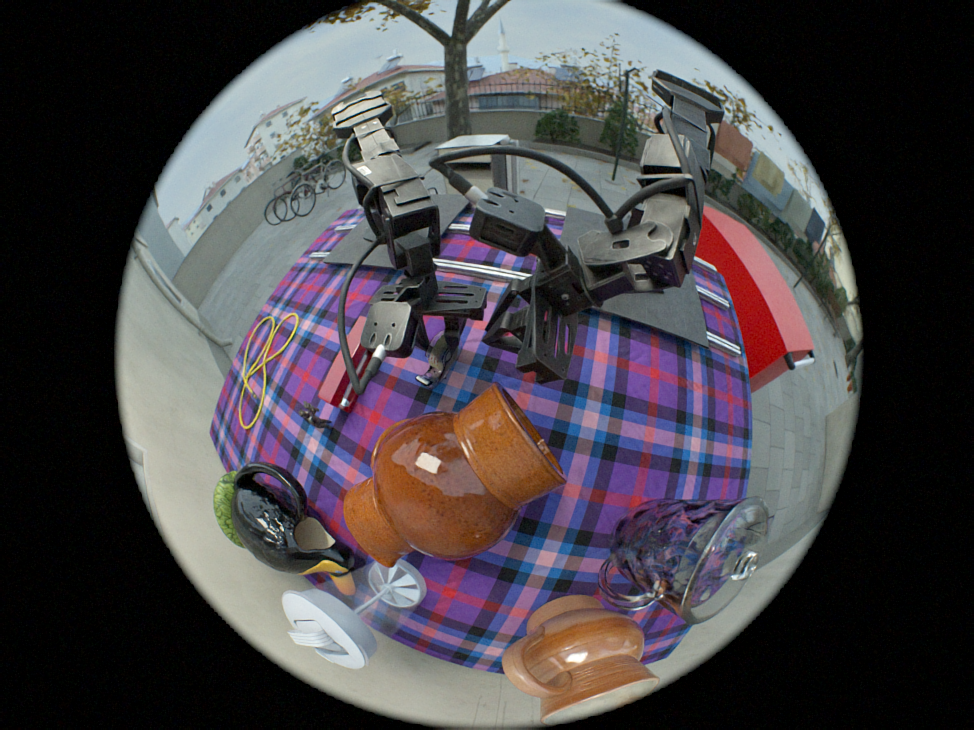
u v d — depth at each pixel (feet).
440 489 0.541
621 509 0.893
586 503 0.939
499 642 0.563
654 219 0.400
